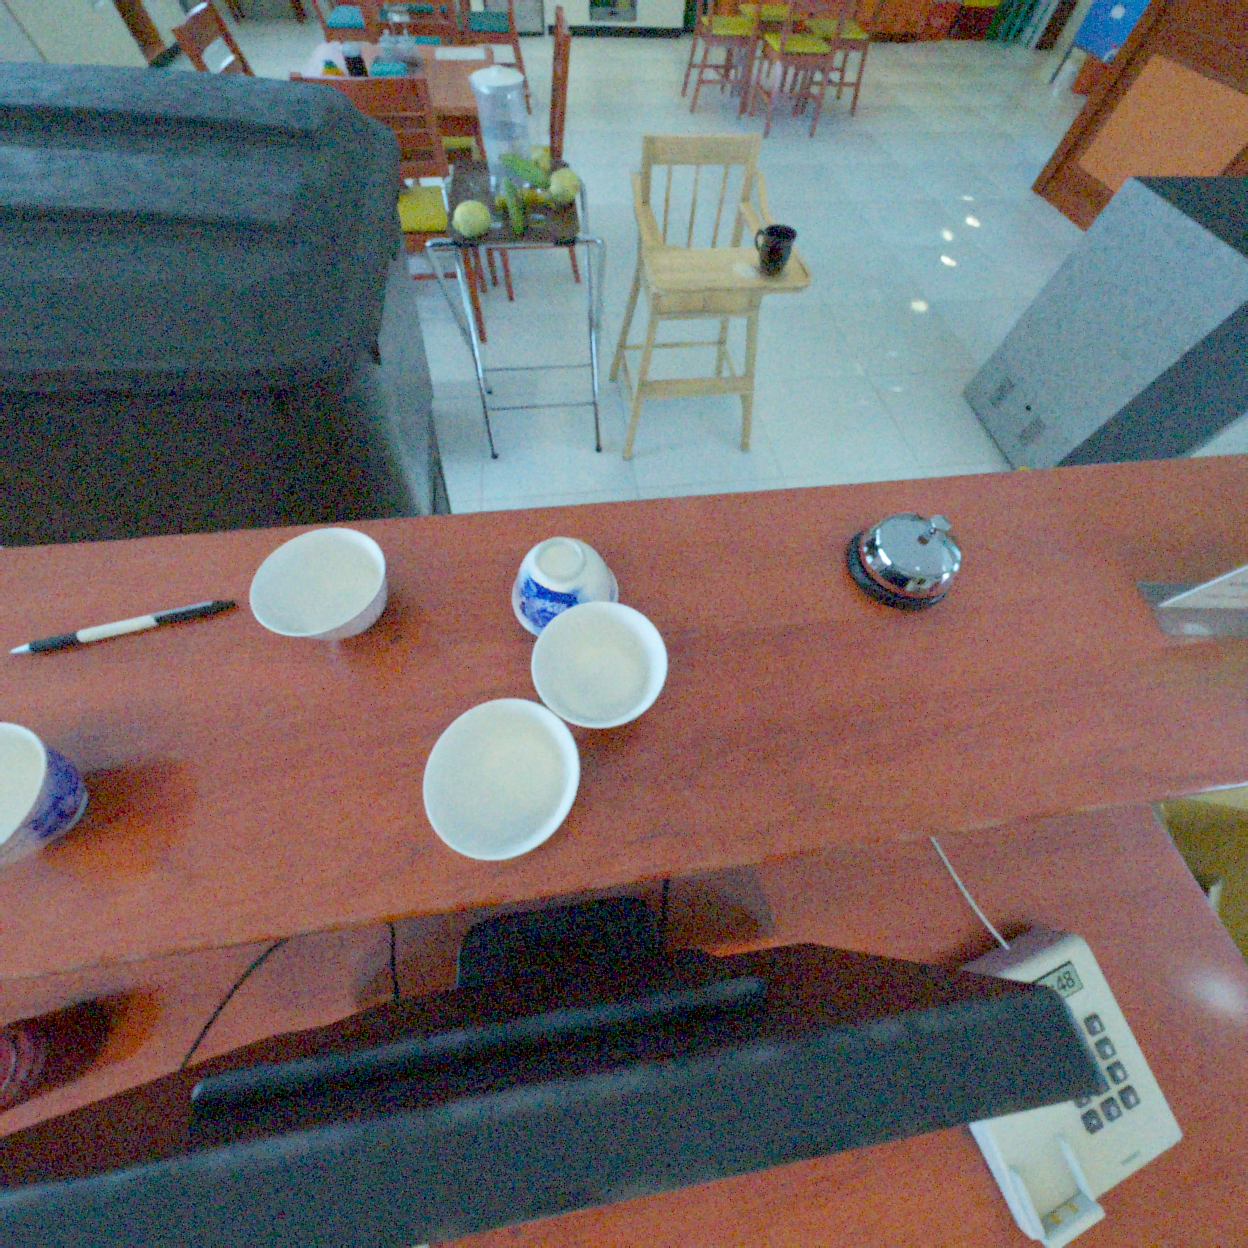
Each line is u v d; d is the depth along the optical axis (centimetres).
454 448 193.0
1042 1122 44.8
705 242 284.0
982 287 270.9
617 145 350.0
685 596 38.2
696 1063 18.9
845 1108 18.2
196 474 56.9
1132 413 159.3
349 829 29.1
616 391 214.2
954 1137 46.8
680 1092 18.3
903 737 33.2
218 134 57.1
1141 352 149.9
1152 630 38.3
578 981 32.9
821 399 216.9
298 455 56.9
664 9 467.6
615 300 250.0
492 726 29.2
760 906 55.6
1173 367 143.6
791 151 357.1
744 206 153.3
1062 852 59.7
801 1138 17.7
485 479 185.4
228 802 29.6
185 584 36.9
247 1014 49.2
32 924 26.2
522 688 33.9
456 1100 18.4
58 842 28.2
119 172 47.4
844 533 42.0
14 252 41.9
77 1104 45.6
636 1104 18.1
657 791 30.9
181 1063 47.0
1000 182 343.8
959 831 30.6
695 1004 24.0
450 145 232.2
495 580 38.2
